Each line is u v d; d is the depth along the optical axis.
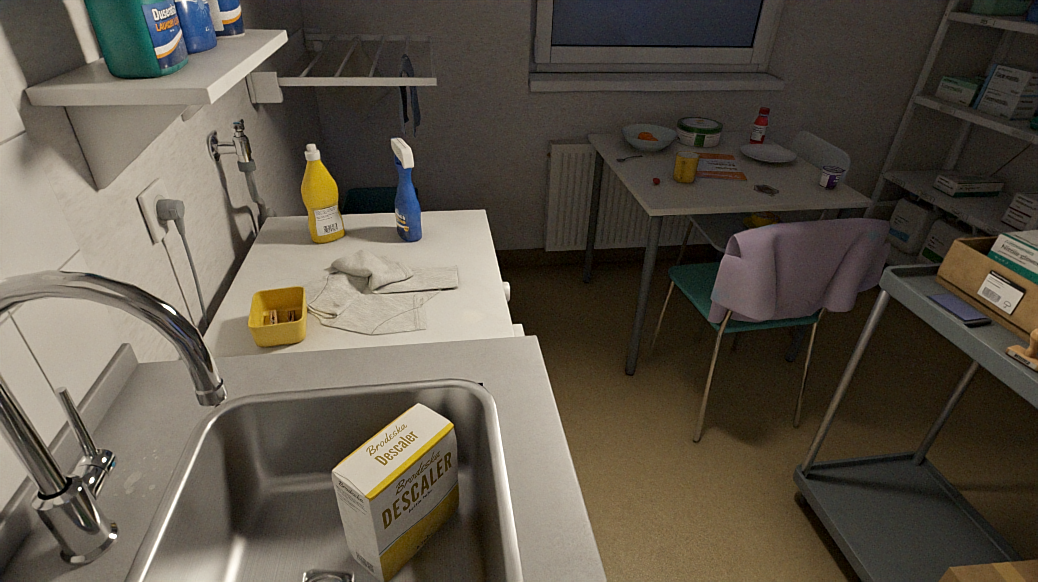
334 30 2.199
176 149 1.027
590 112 2.535
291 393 0.785
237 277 1.154
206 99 0.681
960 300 1.225
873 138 2.833
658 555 1.572
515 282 2.779
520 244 2.851
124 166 0.766
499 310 1.083
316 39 2.089
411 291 1.126
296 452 0.823
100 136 0.741
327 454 0.834
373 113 2.391
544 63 2.513
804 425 2.014
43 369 0.642
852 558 1.460
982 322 1.159
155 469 0.672
